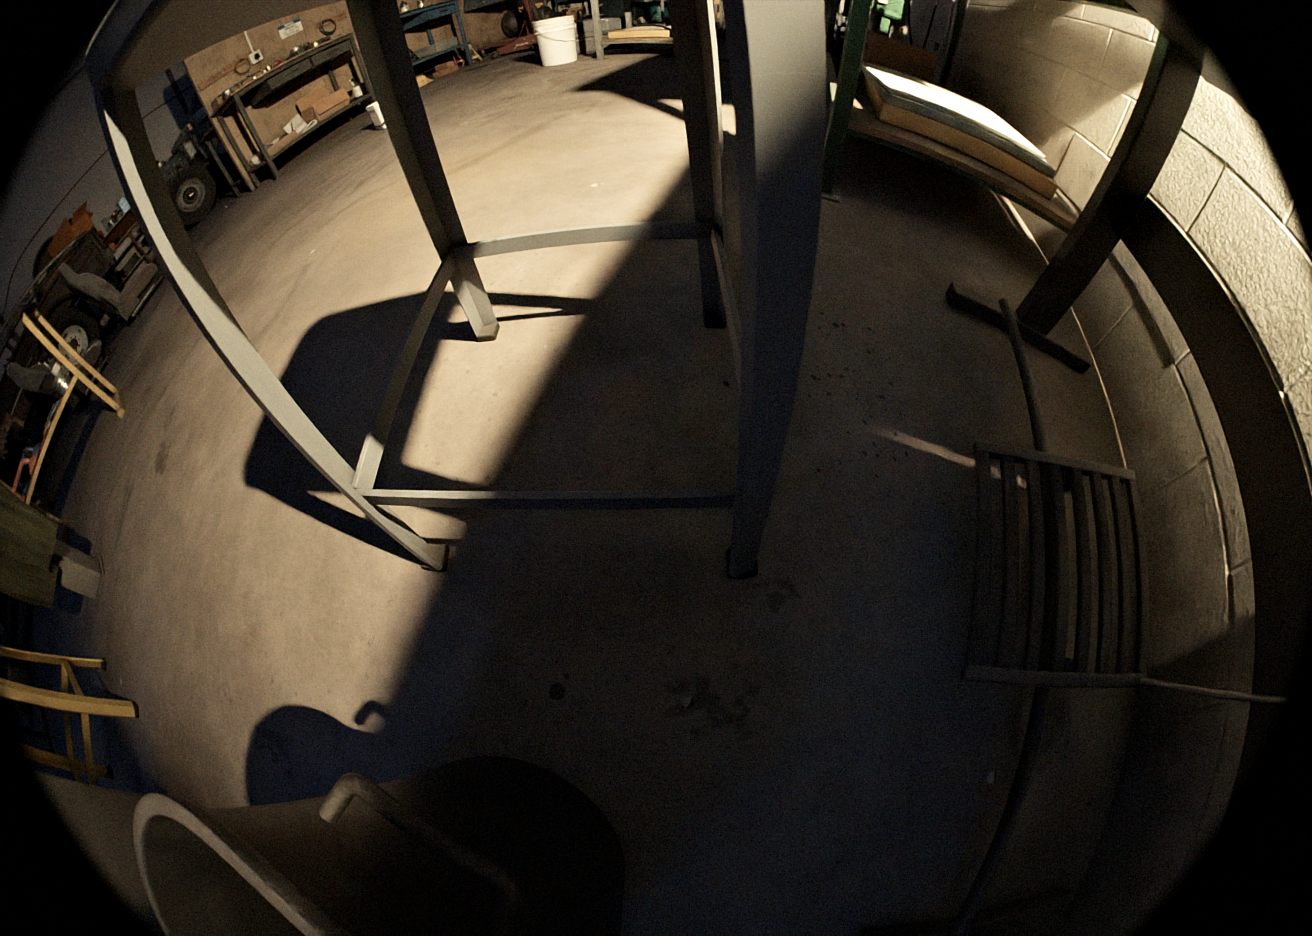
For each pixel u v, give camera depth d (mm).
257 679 330
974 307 547
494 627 381
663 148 897
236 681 323
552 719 335
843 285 596
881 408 480
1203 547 167
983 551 310
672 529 424
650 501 258
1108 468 272
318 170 1434
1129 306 384
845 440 461
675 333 554
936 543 390
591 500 257
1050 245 662
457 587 402
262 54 1114
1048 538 312
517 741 323
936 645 335
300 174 1534
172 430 577
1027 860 153
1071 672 202
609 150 908
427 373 552
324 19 1371
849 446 457
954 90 1154
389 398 317
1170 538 248
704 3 168
